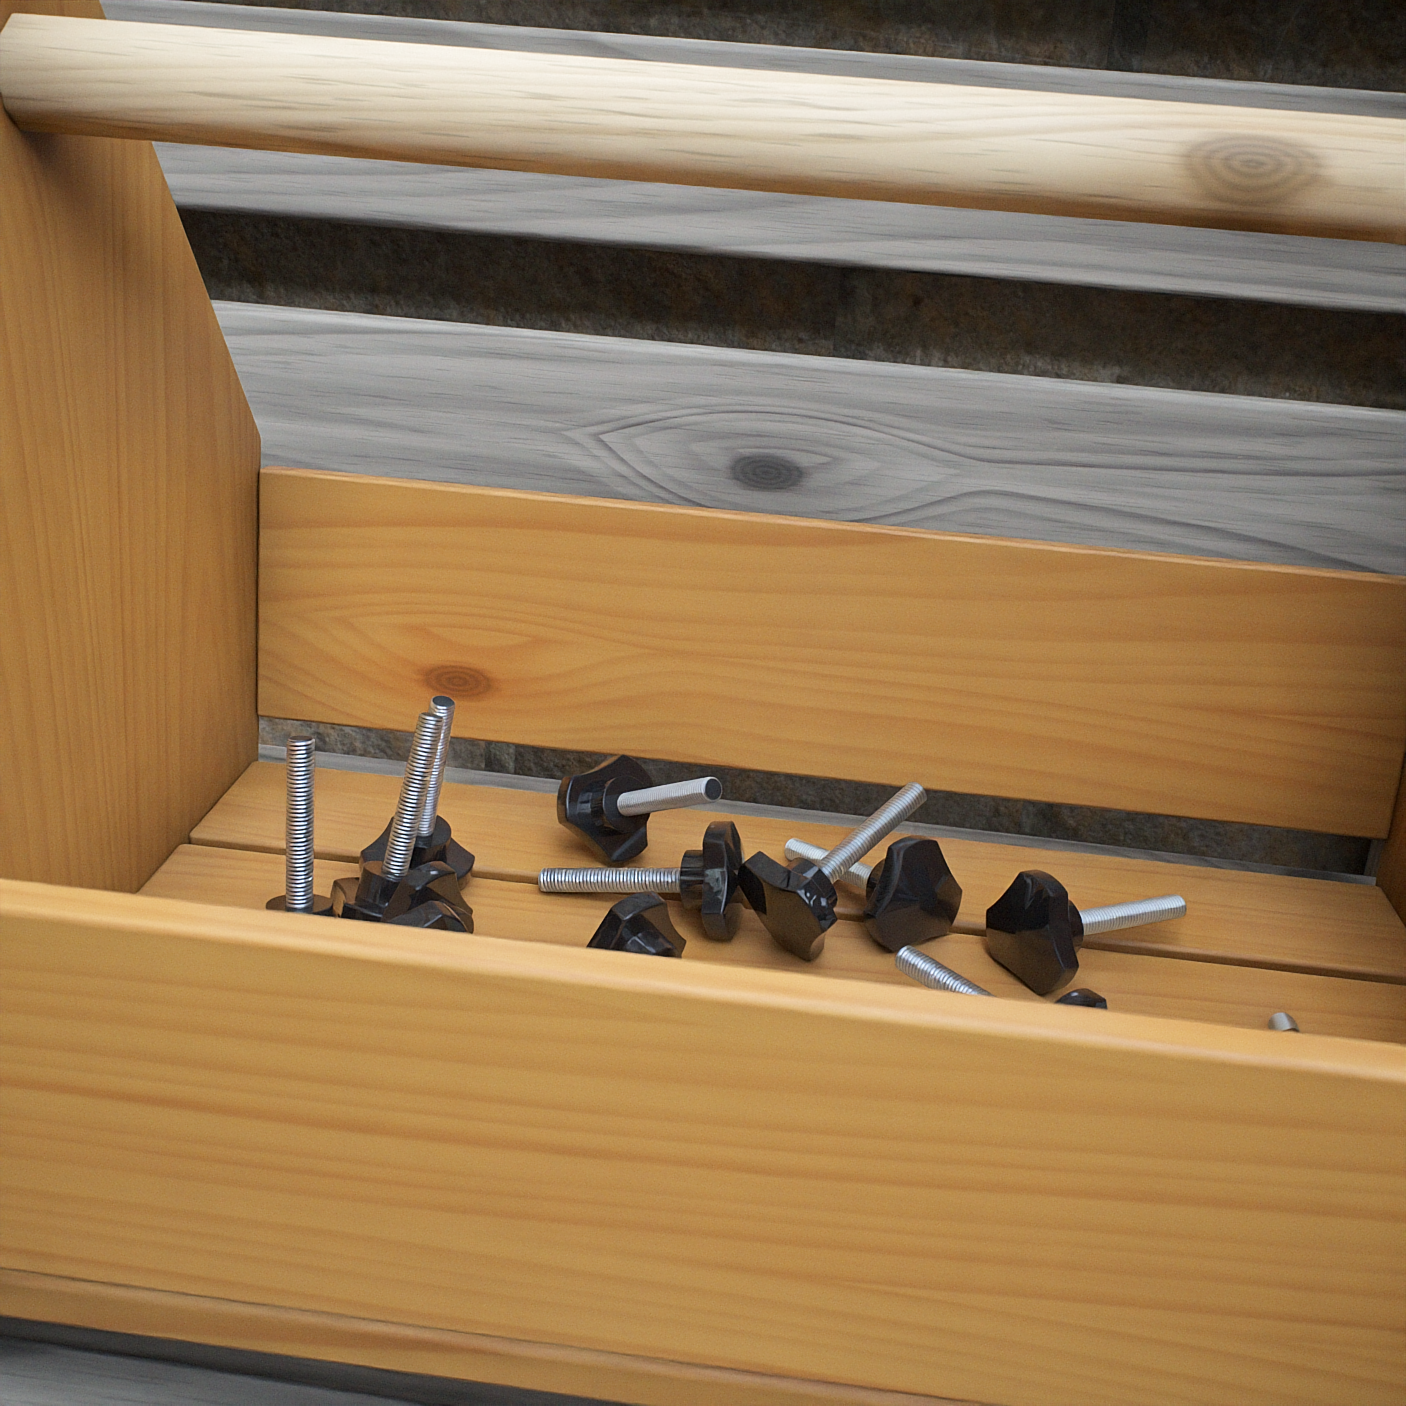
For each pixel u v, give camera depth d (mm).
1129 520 636
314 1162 307
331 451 667
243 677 584
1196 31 634
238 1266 323
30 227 400
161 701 512
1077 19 635
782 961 495
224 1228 318
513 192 635
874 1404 336
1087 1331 304
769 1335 314
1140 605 557
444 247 701
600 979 280
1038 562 556
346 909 473
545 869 522
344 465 668
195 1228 319
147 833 512
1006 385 626
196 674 539
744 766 586
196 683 540
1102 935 524
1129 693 565
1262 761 567
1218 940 527
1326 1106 273
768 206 625
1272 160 354
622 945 456
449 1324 323
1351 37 628
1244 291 613
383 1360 346
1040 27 637
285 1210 314
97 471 450
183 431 507
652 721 586
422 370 652
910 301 683
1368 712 558
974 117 359
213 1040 296
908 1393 318
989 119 358
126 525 473
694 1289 311
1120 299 673
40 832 439
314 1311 327
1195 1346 302
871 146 361
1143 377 683
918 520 646
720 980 281
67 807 454
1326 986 504
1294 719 562
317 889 516
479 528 573
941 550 559
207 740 555
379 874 481
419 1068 293
